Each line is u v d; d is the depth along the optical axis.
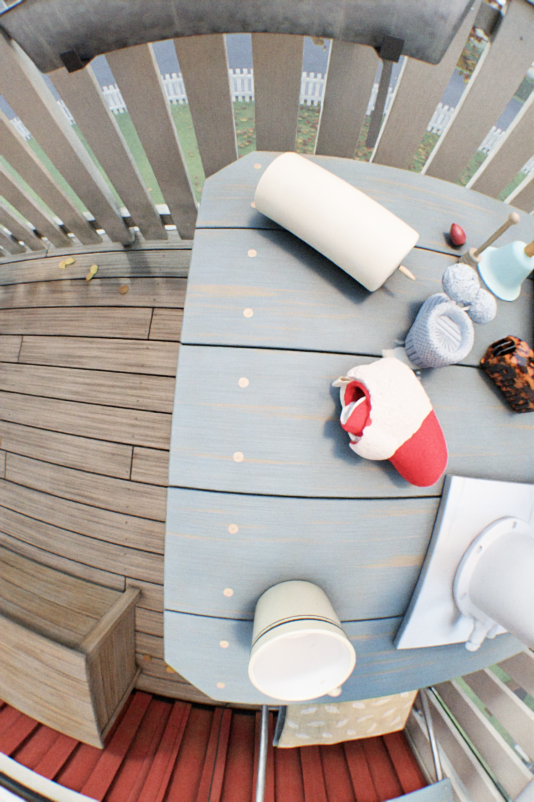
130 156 0.642
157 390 1.039
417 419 0.218
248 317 0.301
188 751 0.571
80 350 1.082
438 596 0.233
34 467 1.037
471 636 0.197
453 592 0.230
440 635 0.224
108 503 0.999
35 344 1.104
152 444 1.016
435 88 0.314
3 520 1.017
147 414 1.031
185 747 0.591
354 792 0.321
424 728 0.508
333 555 0.264
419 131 0.439
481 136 0.376
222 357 0.297
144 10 0.157
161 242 1.118
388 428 0.221
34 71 0.344
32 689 0.479
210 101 0.466
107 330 1.084
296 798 0.341
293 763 0.521
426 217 0.304
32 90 0.359
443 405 0.275
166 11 0.163
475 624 0.199
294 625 0.181
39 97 0.386
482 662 0.218
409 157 0.524
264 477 0.279
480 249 0.253
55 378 1.076
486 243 0.240
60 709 0.466
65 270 1.140
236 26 0.193
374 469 0.273
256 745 0.615
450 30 0.115
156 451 1.012
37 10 0.106
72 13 0.133
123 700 0.684
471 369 0.277
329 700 0.235
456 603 0.224
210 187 0.327
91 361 1.073
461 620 0.224
